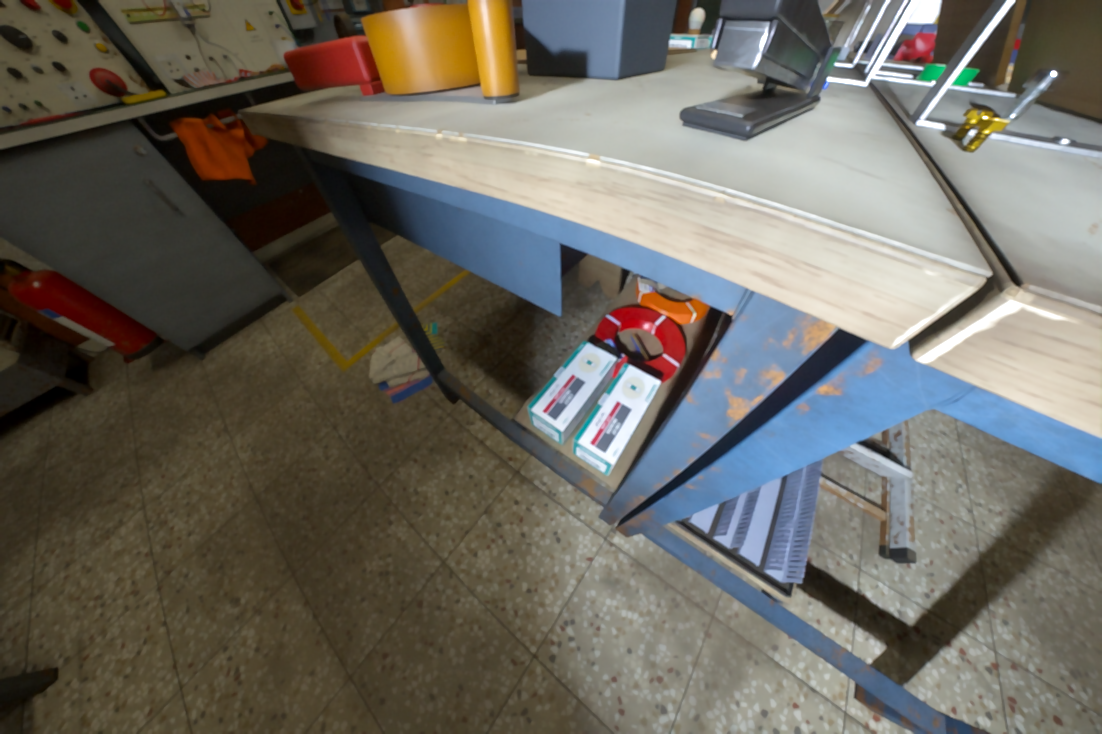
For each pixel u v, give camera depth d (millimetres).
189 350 1058
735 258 90
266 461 827
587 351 716
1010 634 497
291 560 659
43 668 502
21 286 690
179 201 857
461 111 163
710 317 892
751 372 150
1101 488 652
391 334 1158
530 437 692
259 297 1191
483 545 691
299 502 751
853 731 441
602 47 218
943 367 69
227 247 1022
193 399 981
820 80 142
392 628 579
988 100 235
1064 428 79
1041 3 228
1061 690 438
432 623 586
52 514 711
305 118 218
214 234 972
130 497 748
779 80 121
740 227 83
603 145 105
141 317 891
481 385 994
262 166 1373
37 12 606
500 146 119
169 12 862
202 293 1013
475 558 672
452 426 902
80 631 546
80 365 1119
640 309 862
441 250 383
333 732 468
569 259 320
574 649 554
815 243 73
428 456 841
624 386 651
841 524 666
